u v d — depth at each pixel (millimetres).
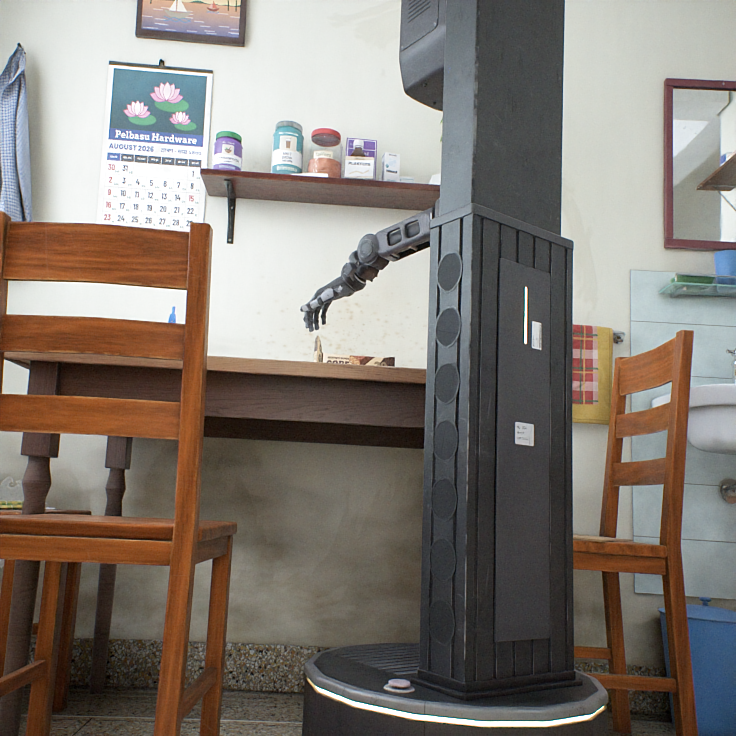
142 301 2469
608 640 2155
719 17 2687
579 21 2666
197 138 2547
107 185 2512
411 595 2374
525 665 1250
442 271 1314
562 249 1407
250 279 2493
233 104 2575
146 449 2403
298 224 2526
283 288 2493
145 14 2585
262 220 2523
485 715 1111
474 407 1234
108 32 2591
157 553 1308
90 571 2346
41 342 1333
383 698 1151
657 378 2046
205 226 1338
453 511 1224
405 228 1683
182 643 1271
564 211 2569
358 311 2493
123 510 2375
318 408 1722
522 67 1404
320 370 1674
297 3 2634
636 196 2586
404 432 2345
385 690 1183
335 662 1367
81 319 1331
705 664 2122
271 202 2533
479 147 1316
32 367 1690
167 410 1331
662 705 2349
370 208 2544
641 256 2557
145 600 2340
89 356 1658
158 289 2477
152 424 1326
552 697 1210
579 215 2569
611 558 1813
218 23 2592
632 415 2142
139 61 2582
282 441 2424
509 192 1354
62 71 2565
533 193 1393
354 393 1731
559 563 1323
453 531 1223
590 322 2519
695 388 2181
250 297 2485
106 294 2467
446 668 1199
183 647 1271
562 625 1313
